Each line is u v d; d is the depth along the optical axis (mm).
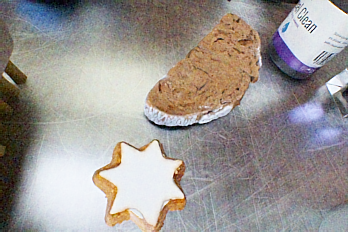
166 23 222
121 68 171
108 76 163
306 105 206
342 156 181
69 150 125
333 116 208
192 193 130
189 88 161
